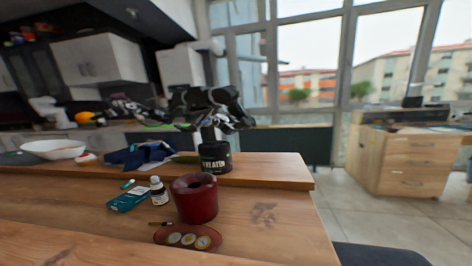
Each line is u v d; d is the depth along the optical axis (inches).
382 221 41.98
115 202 14.75
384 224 40.97
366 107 61.38
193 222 12.03
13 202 17.04
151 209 14.51
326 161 69.64
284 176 17.17
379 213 44.89
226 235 11.16
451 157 43.84
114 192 17.91
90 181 21.10
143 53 66.71
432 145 43.32
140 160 22.62
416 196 50.61
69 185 20.29
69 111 85.28
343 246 21.38
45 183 21.28
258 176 17.51
